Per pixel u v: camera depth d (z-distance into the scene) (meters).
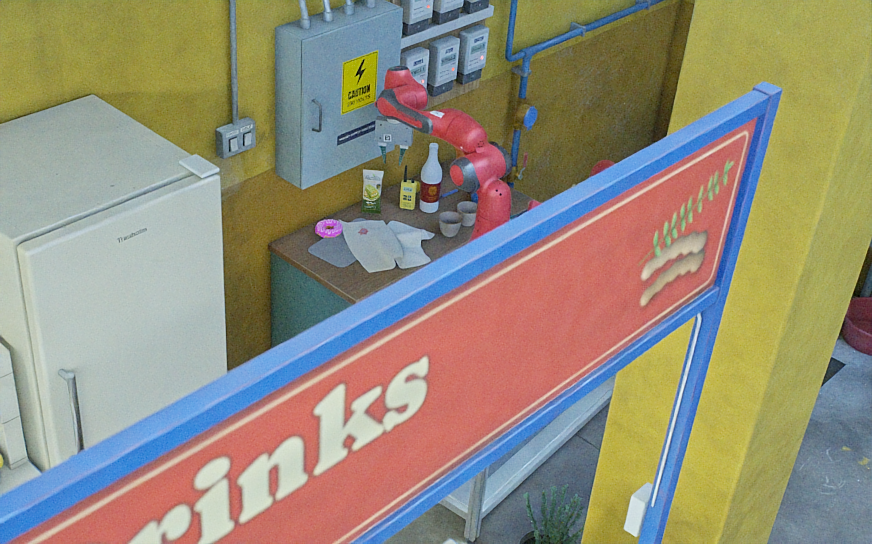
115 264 2.986
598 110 5.684
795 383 2.949
